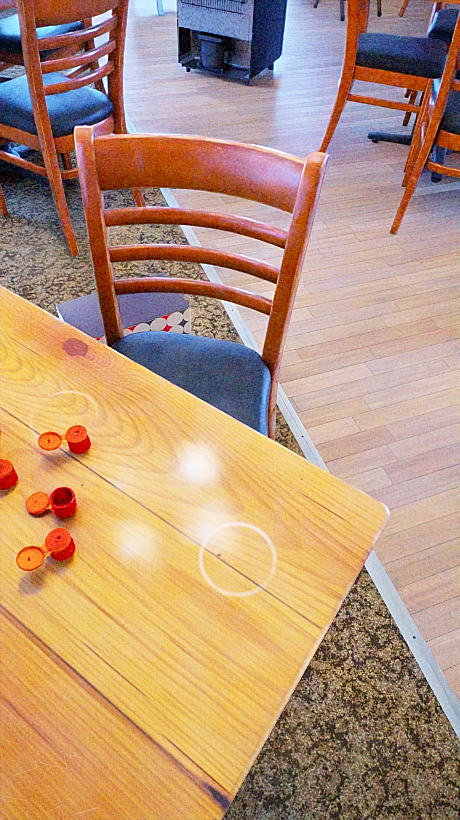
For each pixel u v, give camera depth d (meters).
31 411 0.612
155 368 1.044
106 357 0.672
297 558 0.508
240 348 1.097
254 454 0.584
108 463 0.570
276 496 0.551
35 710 0.419
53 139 1.799
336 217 2.324
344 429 1.566
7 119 1.820
